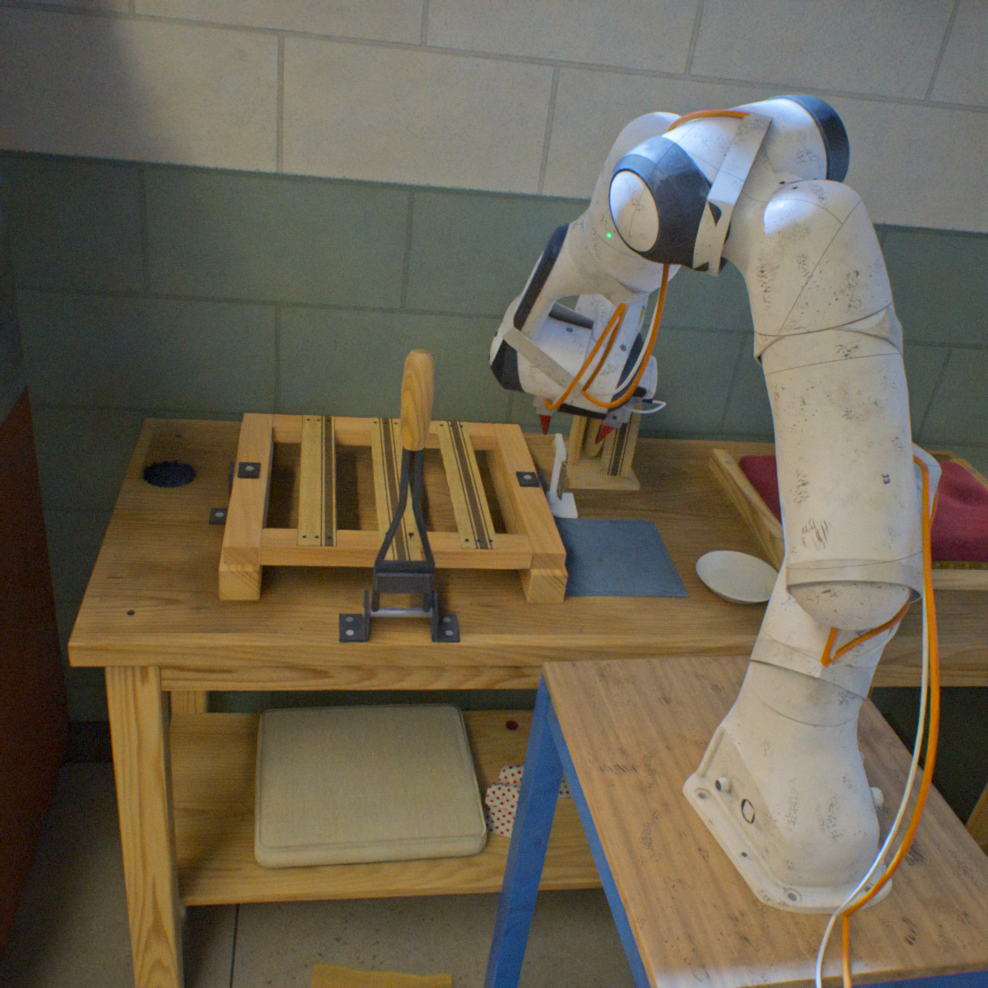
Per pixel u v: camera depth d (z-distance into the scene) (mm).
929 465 890
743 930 901
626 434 1562
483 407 1780
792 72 1558
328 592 1318
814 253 769
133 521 1409
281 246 1585
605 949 1816
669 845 976
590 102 1538
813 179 799
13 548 1574
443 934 1804
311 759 1748
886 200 1687
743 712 993
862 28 1539
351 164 1536
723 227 795
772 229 781
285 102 1478
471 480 1460
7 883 1596
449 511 1532
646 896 921
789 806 935
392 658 1252
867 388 797
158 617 1233
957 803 2086
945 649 1381
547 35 1481
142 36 1408
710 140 811
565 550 1472
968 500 1642
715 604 1398
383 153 1534
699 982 851
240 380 1690
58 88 1426
